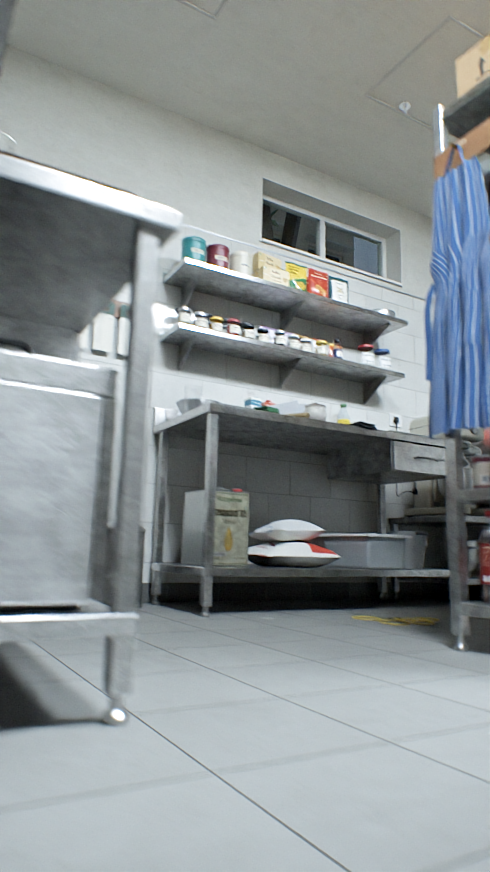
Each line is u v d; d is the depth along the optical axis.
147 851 0.561
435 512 3.605
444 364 1.915
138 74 3.262
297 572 2.724
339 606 3.136
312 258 3.911
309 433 3.019
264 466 3.477
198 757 0.818
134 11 2.875
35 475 1.007
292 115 3.539
